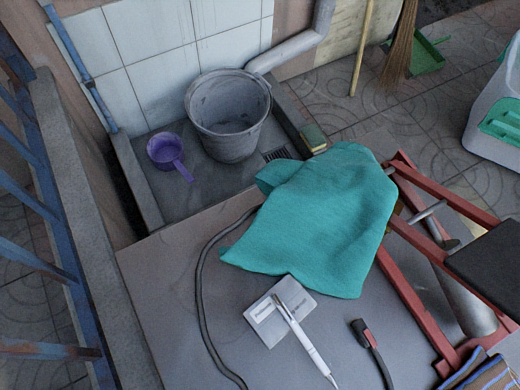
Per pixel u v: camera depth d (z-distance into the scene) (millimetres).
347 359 468
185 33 1158
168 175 1380
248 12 1212
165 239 538
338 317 492
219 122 1492
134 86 1234
